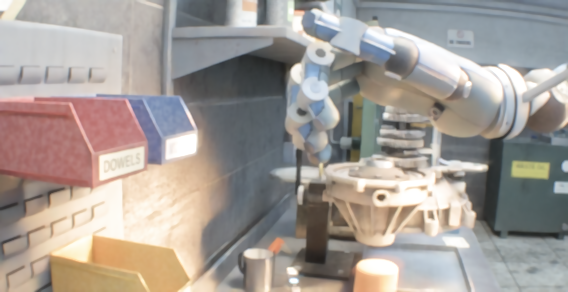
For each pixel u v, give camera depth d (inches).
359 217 43.60
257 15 45.87
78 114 20.93
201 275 47.28
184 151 24.21
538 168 173.64
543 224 175.46
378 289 28.60
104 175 17.22
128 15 31.05
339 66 19.37
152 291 26.61
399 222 43.58
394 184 40.00
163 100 25.82
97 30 27.72
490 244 174.68
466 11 198.40
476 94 19.86
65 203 25.12
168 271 26.19
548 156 172.09
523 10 193.23
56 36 23.25
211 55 36.03
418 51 18.68
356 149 123.22
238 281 50.93
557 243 171.21
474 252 60.40
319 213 54.68
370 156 93.77
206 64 36.21
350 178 41.31
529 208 176.28
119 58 29.68
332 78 20.49
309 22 18.03
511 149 175.54
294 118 19.06
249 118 60.36
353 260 56.92
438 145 50.01
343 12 161.01
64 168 16.79
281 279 51.86
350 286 50.17
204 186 46.99
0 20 18.87
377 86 21.27
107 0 28.35
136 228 34.20
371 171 43.51
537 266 148.08
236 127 55.58
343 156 169.86
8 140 17.32
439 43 204.62
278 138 76.32
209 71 46.33
